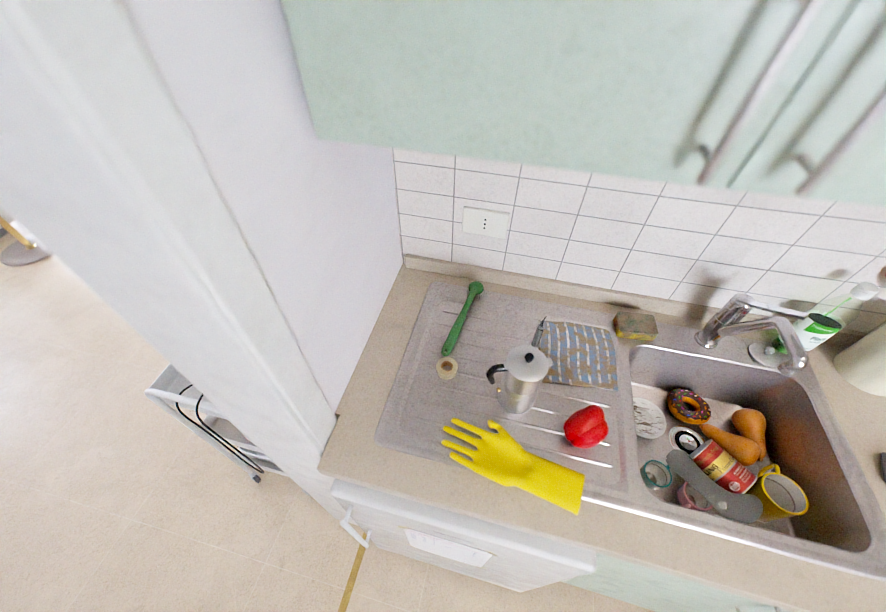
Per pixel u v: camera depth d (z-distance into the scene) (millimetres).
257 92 417
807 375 877
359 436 787
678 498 831
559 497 691
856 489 717
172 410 1070
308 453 774
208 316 415
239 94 393
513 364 725
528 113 418
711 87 360
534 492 699
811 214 737
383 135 482
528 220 909
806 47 325
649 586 930
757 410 964
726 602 838
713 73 352
